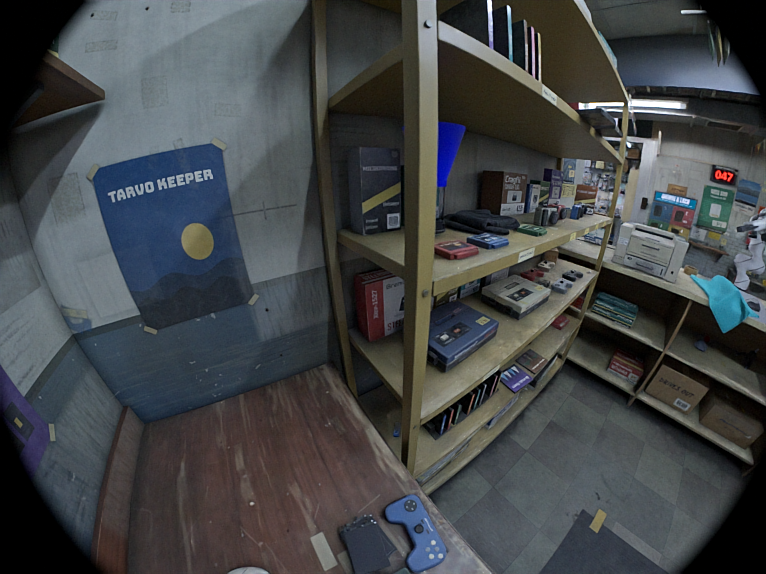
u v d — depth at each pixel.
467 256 0.420
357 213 0.581
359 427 0.571
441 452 0.710
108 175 0.301
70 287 0.303
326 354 0.789
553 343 1.183
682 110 1.281
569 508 0.737
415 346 0.368
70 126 0.216
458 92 0.386
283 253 0.597
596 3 0.715
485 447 1.041
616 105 1.860
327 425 0.573
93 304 0.346
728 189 1.391
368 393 0.962
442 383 0.575
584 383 1.432
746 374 0.588
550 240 0.550
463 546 0.304
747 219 1.255
